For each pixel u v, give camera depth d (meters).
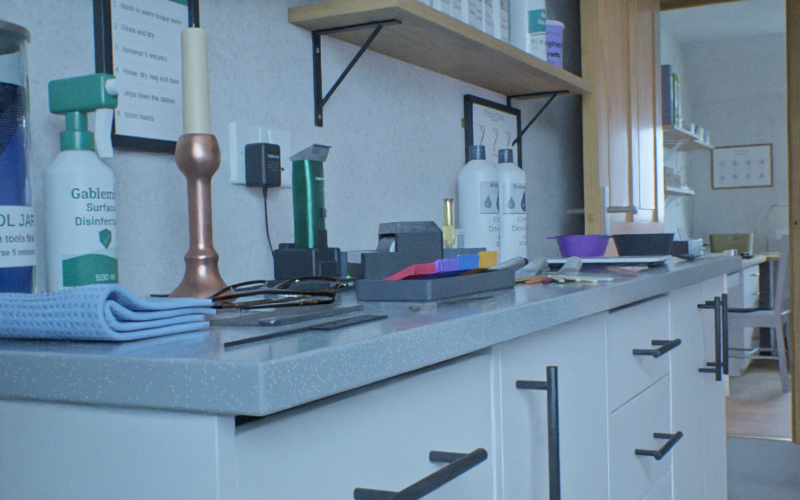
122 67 1.153
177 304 0.702
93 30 1.123
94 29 1.121
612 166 2.578
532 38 2.030
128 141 1.150
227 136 1.349
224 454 0.555
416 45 1.690
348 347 0.604
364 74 1.704
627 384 1.417
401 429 0.761
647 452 1.441
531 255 2.491
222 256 1.336
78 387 0.583
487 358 0.925
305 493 0.635
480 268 1.165
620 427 1.377
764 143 7.627
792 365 4.292
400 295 0.979
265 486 0.595
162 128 1.215
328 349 0.583
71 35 1.092
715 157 7.811
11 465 0.627
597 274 1.476
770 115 7.615
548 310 0.958
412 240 1.299
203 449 0.554
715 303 1.908
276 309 0.916
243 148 1.366
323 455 0.656
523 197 2.023
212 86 1.320
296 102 1.507
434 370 0.819
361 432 0.703
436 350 0.721
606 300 1.155
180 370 0.546
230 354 0.559
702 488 1.959
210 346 0.605
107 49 1.120
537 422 1.048
